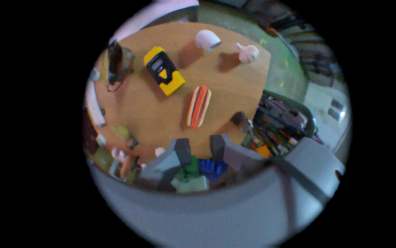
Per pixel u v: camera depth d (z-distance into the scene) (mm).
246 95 236
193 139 286
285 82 1050
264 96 546
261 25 369
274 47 613
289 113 337
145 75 119
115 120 126
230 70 180
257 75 201
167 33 73
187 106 210
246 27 427
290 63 792
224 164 404
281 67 847
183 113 218
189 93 191
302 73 960
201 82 183
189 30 87
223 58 156
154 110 183
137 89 128
